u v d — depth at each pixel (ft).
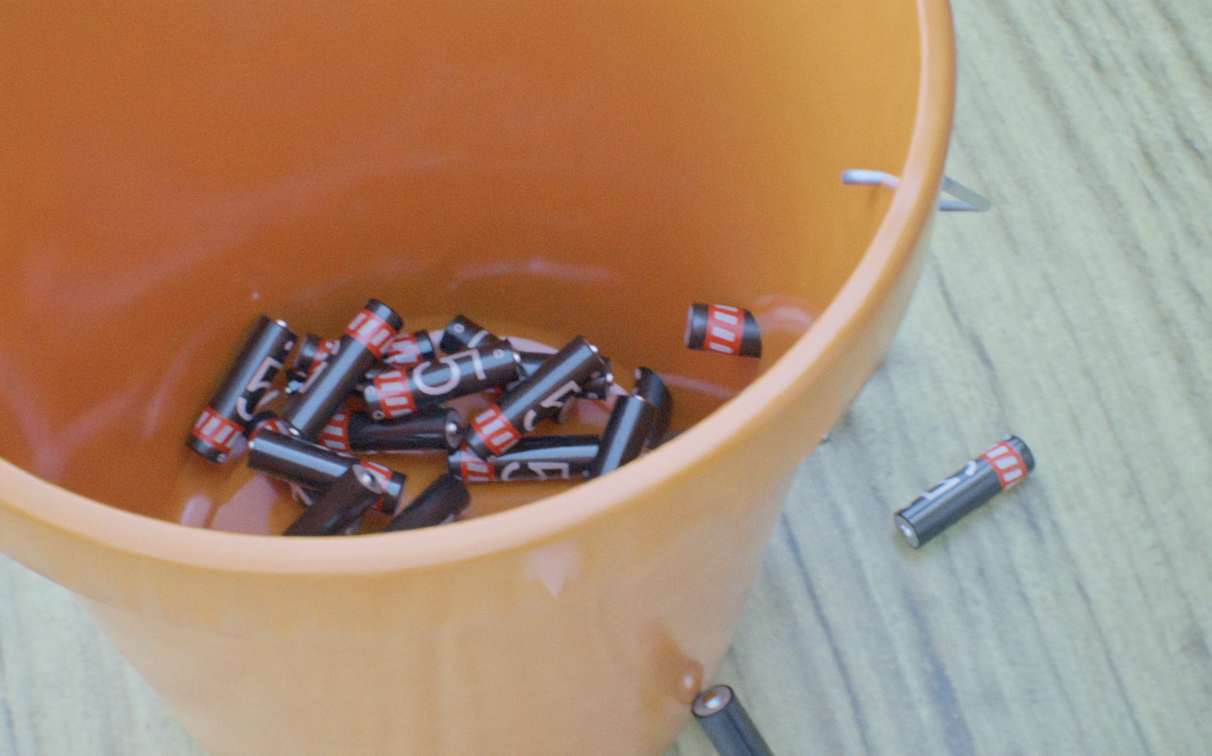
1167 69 2.757
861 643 2.394
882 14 1.751
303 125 2.288
